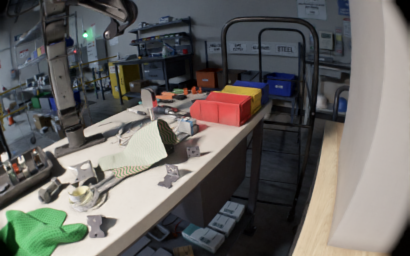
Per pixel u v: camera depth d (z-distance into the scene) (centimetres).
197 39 353.2
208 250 92.1
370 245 24.1
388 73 16.9
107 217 33.5
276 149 217.5
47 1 31.2
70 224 30.1
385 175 20.6
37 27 168.4
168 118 78.3
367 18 22.9
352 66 46.3
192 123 62.6
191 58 365.6
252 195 109.5
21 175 43.3
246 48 303.4
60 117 52.1
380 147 20.4
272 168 187.1
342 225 27.3
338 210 32.8
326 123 82.4
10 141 283.2
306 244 32.2
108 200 38.0
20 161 38.6
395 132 18.3
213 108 69.3
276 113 314.1
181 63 351.8
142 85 412.1
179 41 344.1
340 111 224.9
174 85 387.8
